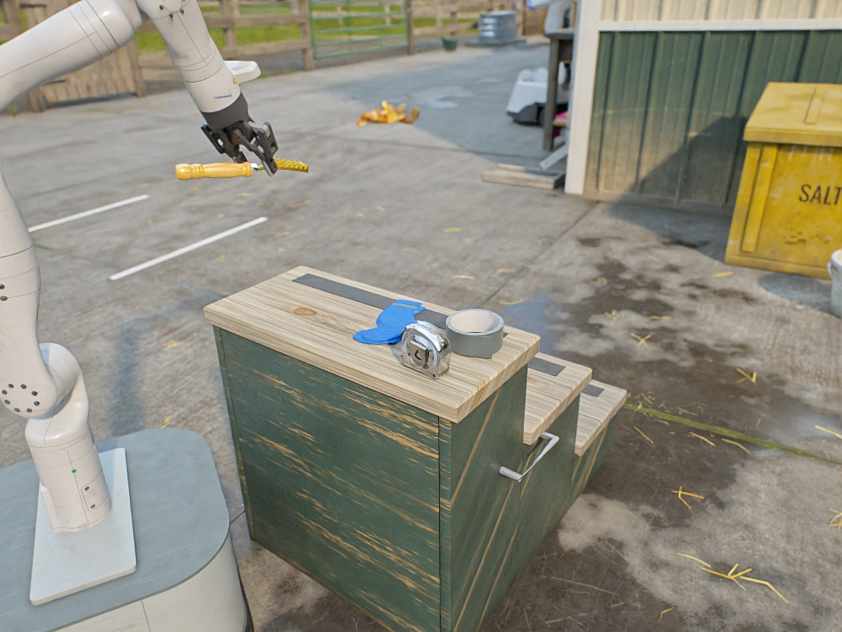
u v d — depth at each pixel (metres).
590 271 2.956
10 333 0.966
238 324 1.223
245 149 5.456
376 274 2.972
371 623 1.325
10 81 0.908
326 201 4.044
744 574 1.423
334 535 1.304
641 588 1.392
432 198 4.062
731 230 2.926
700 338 2.372
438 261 3.103
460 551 1.132
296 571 1.447
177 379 2.184
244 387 1.303
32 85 0.923
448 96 8.038
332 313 1.242
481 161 4.926
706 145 3.566
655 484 1.680
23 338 0.975
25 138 5.977
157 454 1.350
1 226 0.910
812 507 1.601
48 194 4.276
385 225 3.603
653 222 3.557
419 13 13.297
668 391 2.064
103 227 3.649
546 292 2.759
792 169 2.717
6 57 0.894
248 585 1.417
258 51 9.804
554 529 1.545
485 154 5.135
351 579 1.326
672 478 1.699
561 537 1.522
